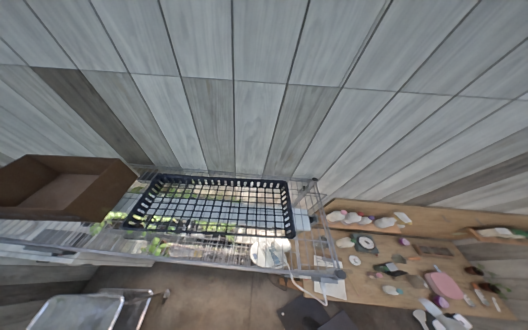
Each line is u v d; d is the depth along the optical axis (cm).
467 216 96.1
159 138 63.5
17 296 116.0
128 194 70.3
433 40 31.3
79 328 91.8
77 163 63.0
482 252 127.9
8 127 66.3
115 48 37.7
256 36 33.2
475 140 50.5
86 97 50.1
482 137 49.3
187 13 31.2
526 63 33.0
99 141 68.7
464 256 133.9
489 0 26.4
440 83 37.6
